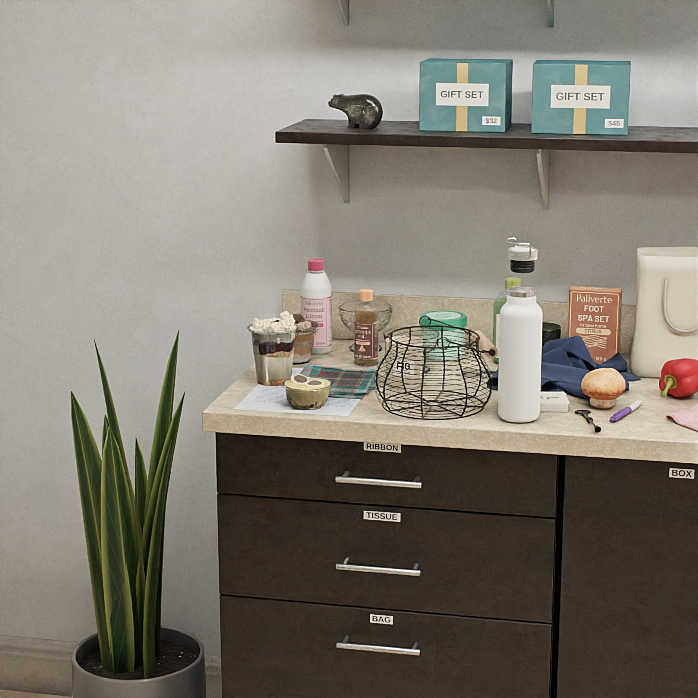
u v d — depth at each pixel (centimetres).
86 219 331.9
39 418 346.1
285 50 313.5
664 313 290.0
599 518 266.7
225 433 277.9
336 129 296.6
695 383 278.1
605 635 271.7
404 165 314.0
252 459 278.0
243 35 314.6
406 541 275.5
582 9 298.9
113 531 310.1
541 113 287.9
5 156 332.3
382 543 276.6
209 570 346.2
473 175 311.5
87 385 341.5
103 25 320.5
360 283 322.1
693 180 302.3
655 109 300.6
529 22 301.7
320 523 278.2
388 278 320.6
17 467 350.3
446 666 279.8
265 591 284.0
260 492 279.3
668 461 257.5
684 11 294.9
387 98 311.4
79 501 349.0
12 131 330.6
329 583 280.8
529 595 272.9
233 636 287.7
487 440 263.4
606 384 270.9
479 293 317.2
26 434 347.8
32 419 346.5
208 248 327.5
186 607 349.8
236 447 278.1
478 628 276.6
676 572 266.0
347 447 273.5
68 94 325.8
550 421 267.2
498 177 310.5
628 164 304.3
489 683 278.8
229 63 316.7
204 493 341.8
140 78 321.5
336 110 314.3
